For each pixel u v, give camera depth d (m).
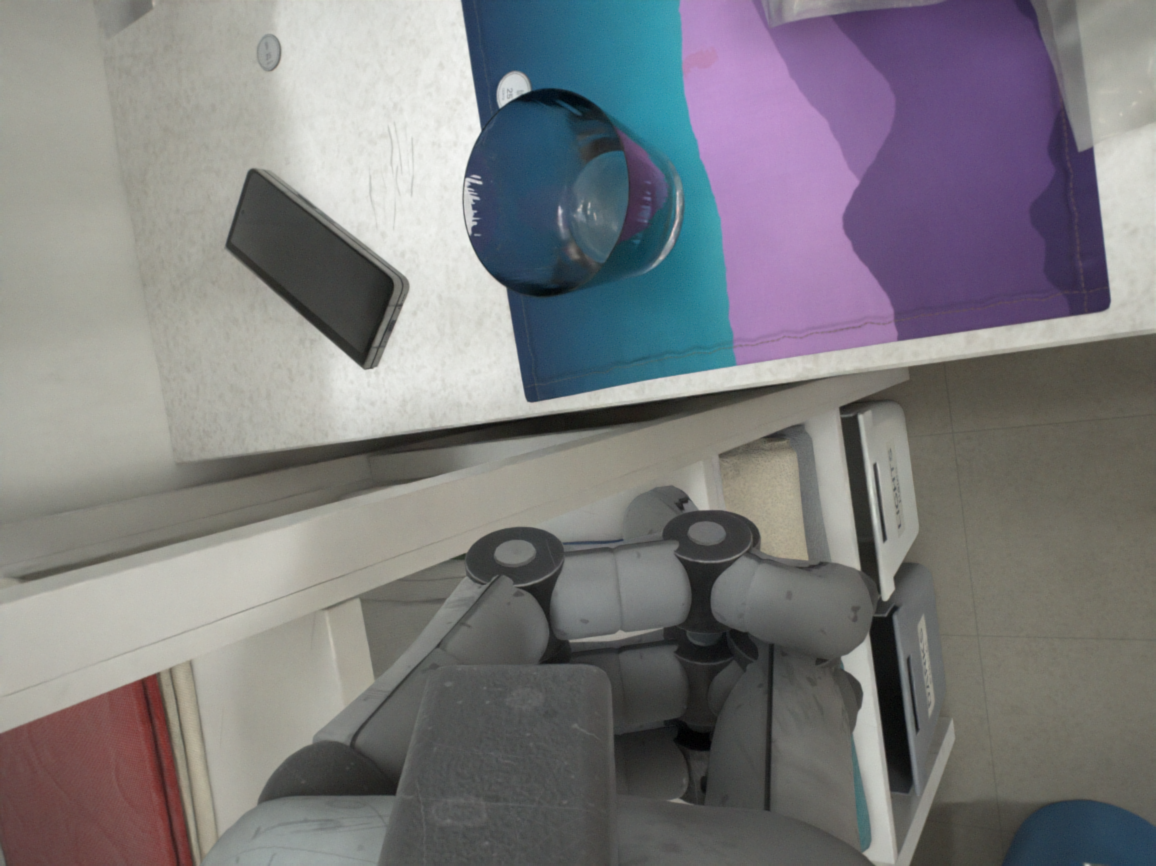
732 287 0.418
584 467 0.482
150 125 0.651
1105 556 1.139
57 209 0.635
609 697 0.063
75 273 0.642
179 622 0.271
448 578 0.683
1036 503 1.176
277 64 0.566
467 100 0.488
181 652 0.271
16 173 0.612
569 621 0.120
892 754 1.148
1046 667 1.198
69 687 0.241
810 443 0.896
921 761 1.066
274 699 0.351
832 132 0.382
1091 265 0.336
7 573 0.552
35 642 0.235
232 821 0.382
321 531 0.323
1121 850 1.054
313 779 0.089
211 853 0.083
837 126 0.381
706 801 0.112
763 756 0.109
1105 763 1.173
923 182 0.365
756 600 0.117
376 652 0.739
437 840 0.051
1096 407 1.121
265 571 0.300
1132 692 1.144
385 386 0.554
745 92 0.401
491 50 0.474
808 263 0.396
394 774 0.093
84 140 0.657
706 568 0.120
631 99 0.433
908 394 1.248
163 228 0.660
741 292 0.416
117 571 0.258
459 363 0.518
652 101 0.427
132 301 0.678
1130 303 0.332
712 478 0.629
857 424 1.290
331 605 0.331
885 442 1.112
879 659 1.322
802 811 0.101
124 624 0.256
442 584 0.687
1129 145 0.325
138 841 0.382
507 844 0.051
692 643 0.133
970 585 1.238
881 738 0.944
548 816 0.052
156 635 0.265
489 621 0.110
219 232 0.624
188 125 0.626
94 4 0.669
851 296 0.388
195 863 0.386
